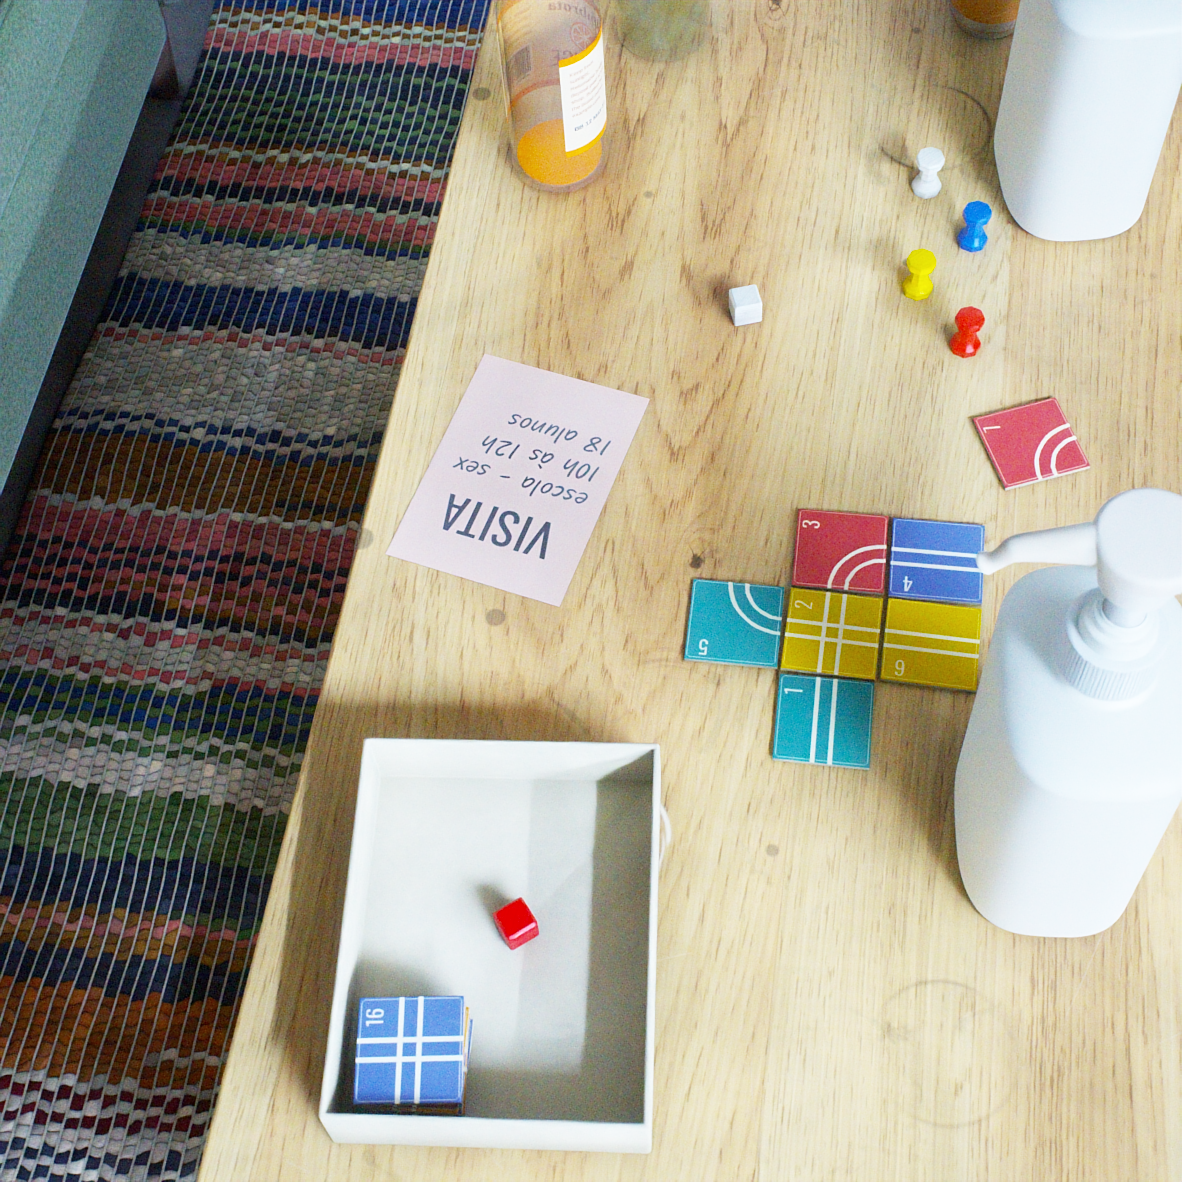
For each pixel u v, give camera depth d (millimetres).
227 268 1733
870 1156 879
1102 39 1010
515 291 1154
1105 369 1100
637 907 943
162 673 1519
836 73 1232
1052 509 1053
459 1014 891
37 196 1455
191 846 1440
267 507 1596
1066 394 1092
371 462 1614
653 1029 896
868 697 996
